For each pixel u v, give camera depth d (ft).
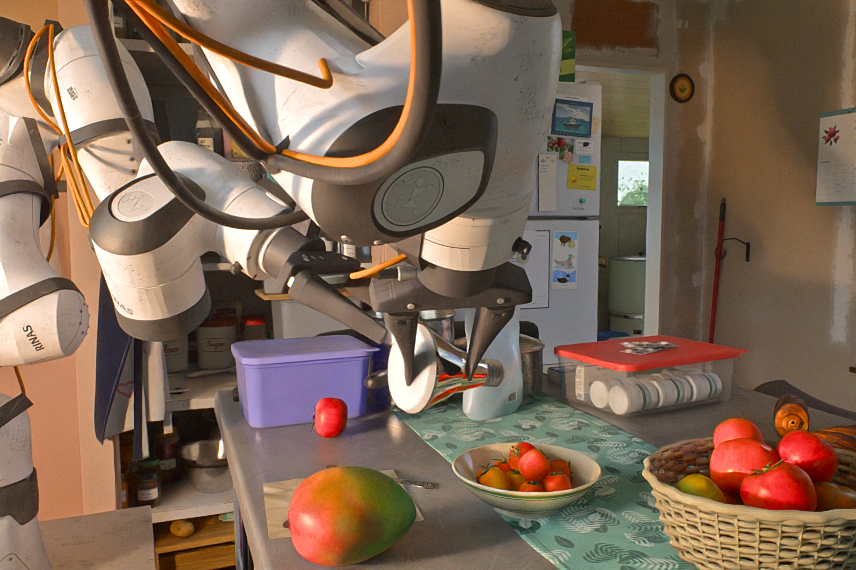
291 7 1.346
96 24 0.912
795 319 10.723
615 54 11.589
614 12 11.514
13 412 2.856
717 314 12.244
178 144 2.535
